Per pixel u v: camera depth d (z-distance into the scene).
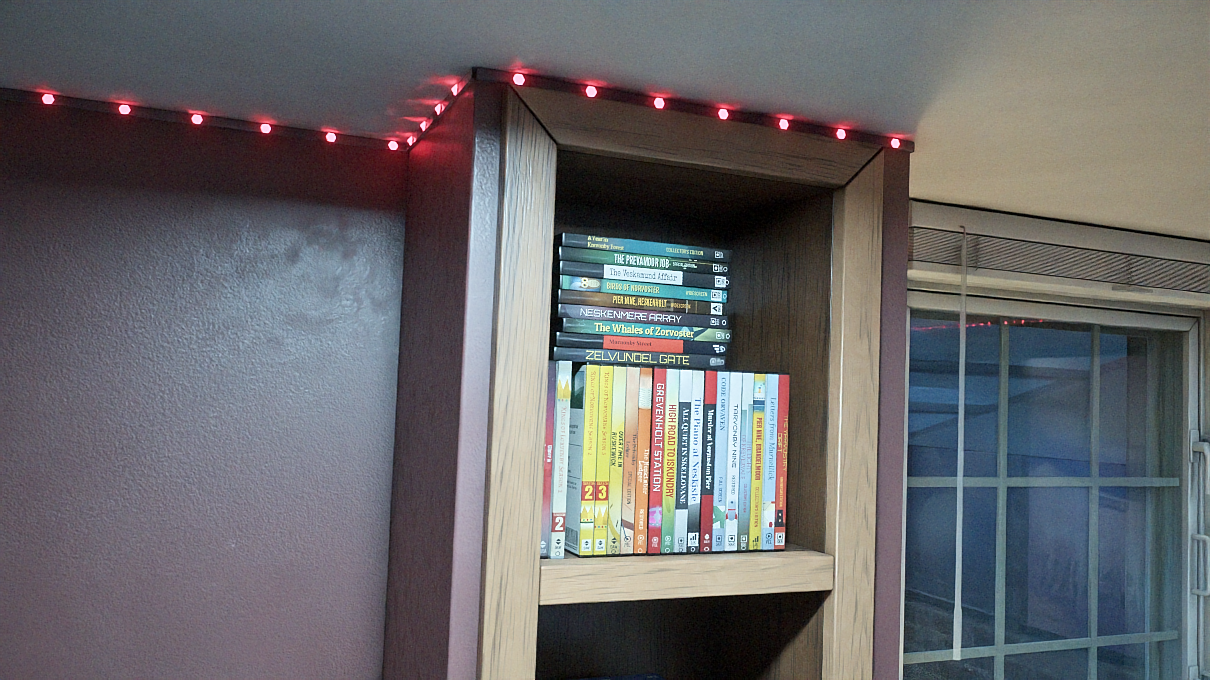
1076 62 0.823
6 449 1.006
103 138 1.053
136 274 1.060
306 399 1.125
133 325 1.057
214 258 1.092
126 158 1.061
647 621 1.197
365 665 1.140
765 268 1.167
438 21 0.786
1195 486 1.792
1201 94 0.893
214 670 1.076
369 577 1.146
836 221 1.040
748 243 1.207
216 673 1.077
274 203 1.119
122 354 1.052
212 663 1.076
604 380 0.951
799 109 0.985
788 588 0.985
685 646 1.216
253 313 1.106
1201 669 1.774
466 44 0.836
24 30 0.843
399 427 1.136
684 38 0.803
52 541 1.020
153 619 1.054
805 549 1.044
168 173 1.077
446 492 0.905
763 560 0.975
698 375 0.992
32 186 1.025
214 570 1.080
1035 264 1.470
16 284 1.015
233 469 1.092
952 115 0.986
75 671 1.023
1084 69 0.839
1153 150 1.087
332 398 1.137
